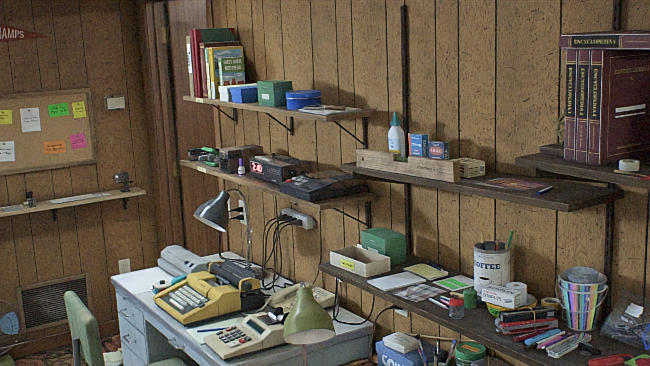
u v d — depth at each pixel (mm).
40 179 4429
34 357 4502
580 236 2043
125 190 4606
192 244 4801
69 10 4374
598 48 1654
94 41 4476
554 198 1851
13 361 4352
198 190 4769
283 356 2655
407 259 2590
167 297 3116
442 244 2526
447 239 2501
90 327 2699
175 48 4548
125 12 4547
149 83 4554
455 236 2466
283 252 3471
